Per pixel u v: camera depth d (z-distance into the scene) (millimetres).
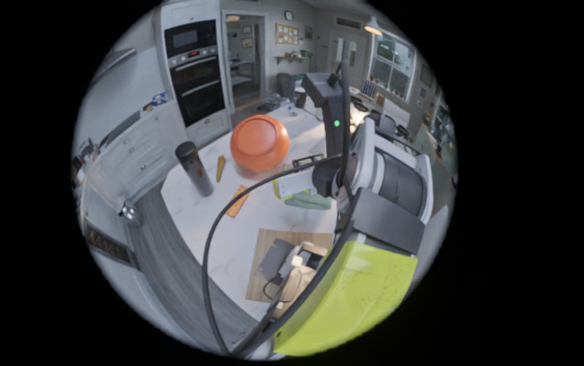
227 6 1071
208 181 461
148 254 973
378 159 69
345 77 58
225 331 546
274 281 292
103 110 794
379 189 63
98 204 649
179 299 717
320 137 711
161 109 1145
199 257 349
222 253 366
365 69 2459
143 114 1106
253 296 267
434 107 1083
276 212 458
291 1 1466
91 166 618
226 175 558
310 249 214
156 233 1163
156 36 745
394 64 1763
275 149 453
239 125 481
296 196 462
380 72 2248
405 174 58
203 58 1143
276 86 3089
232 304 782
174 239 1156
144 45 770
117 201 948
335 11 1643
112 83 720
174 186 520
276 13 1631
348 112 59
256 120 485
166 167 1579
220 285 296
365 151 74
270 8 1469
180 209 455
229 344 415
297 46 2639
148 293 558
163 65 981
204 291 58
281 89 2843
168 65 917
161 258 984
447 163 522
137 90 1132
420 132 1344
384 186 60
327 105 145
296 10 1747
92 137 767
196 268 990
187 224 420
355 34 1890
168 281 828
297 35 2366
